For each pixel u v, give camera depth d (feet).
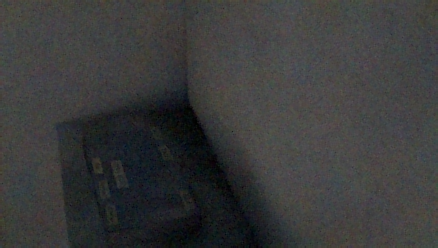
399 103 1.089
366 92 1.201
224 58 2.179
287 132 1.655
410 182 1.086
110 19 2.658
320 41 1.378
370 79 1.179
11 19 2.580
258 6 1.756
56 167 2.934
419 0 0.991
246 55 1.924
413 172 1.072
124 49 2.731
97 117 2.856
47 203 3.014
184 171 2.410
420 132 1.036
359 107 1.237
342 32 1.268
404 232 1.127
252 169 2.015
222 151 2.375
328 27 1.329
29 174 2.924
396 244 1.161
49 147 2.879
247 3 1.850
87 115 2.842
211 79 2.402
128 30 2.695
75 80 2.754
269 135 1.804
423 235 1.066
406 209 1.110
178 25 2.727
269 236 1.926
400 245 1.147
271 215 1.880
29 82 2.718
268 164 1.847
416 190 1.070
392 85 1.104
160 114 2.786
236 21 1.982
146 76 2.808
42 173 2.934
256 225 2.051
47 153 2.892
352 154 1.293
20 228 3.050
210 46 2.352
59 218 3.066
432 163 1.013
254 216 2.060
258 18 1.769
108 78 2.779
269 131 1.799
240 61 1.994
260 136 1.888
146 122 2.736
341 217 1.386
